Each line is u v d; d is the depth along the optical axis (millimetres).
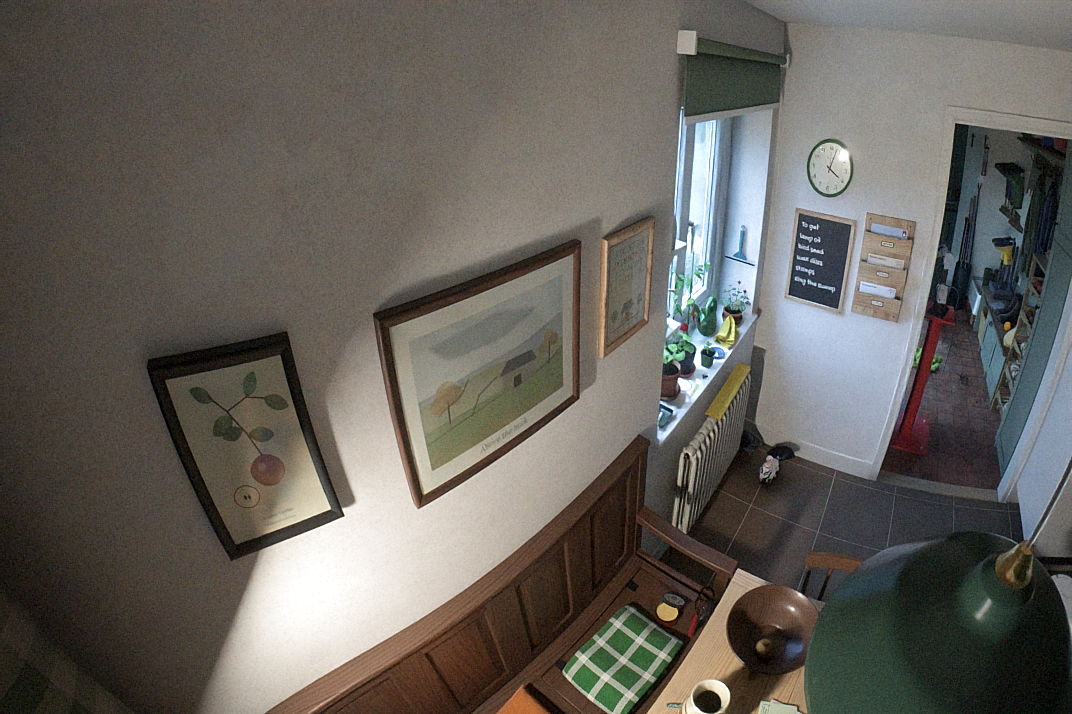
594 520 1052
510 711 527
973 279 3846
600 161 1047
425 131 633
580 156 980
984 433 2093
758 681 604
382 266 566
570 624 941
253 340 354
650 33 1195
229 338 321
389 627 436
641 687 696
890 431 1974
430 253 647
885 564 311
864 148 2159
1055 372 1404
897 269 1978
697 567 1564
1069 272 1524
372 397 530
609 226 1098
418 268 626
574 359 977
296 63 436
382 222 567
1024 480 1345
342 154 507
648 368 1346
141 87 222
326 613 325
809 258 2323
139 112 220
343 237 507
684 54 1376
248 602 203
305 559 333
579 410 1030
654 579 1177
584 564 1006
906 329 1986
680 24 1338
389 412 556
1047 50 1560
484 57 729
